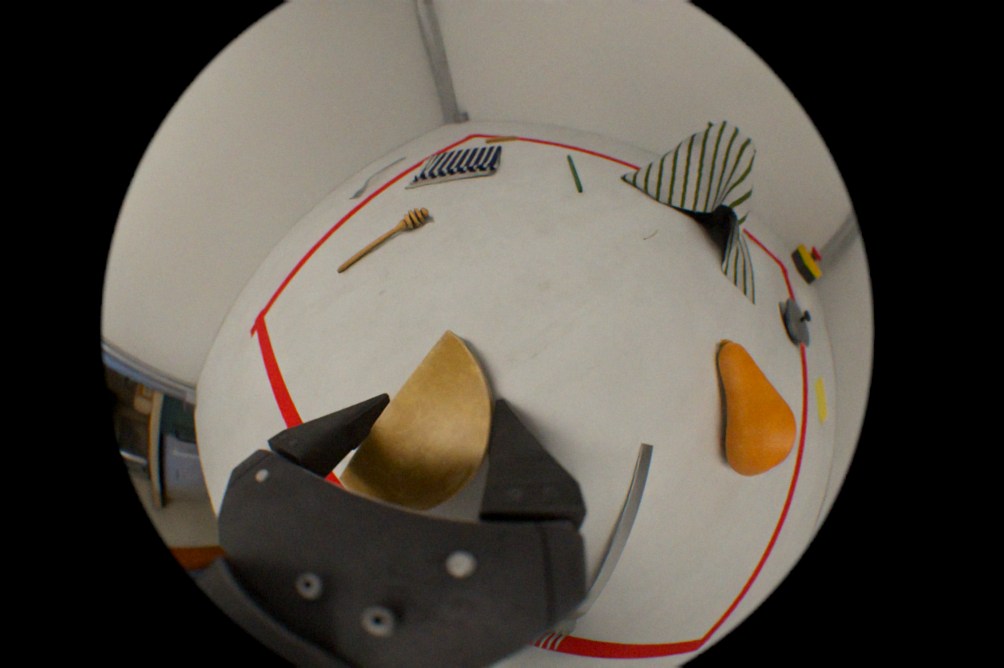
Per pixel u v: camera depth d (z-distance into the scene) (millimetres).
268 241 318
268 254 330
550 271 182
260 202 251
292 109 171
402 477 101
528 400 139
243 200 211
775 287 133
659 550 71
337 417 97
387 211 271
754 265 155
